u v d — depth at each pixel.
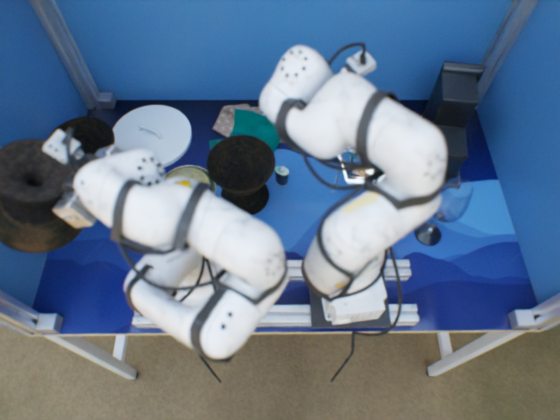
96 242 1.097
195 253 0.750
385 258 0.731
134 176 0.601
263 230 0.547
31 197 0.701
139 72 1.245
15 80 0.950
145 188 0.558
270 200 1.165
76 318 0.999
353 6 1.069
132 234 0.555
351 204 0.560
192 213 0.556
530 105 1.054
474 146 1.265
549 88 0.981
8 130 0.924
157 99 1.341
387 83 1.294
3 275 0.905
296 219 1.137
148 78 1.265
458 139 1.129
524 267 1.076
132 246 0.563
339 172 1.214
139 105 1.331
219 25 1.112
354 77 0.582
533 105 1.042
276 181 1.183
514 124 1.125
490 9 1.081
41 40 1.057
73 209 0.647
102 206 0.566
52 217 0.786
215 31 1.128
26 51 0.992
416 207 0.554
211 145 1.254
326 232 0.565
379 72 1.256
